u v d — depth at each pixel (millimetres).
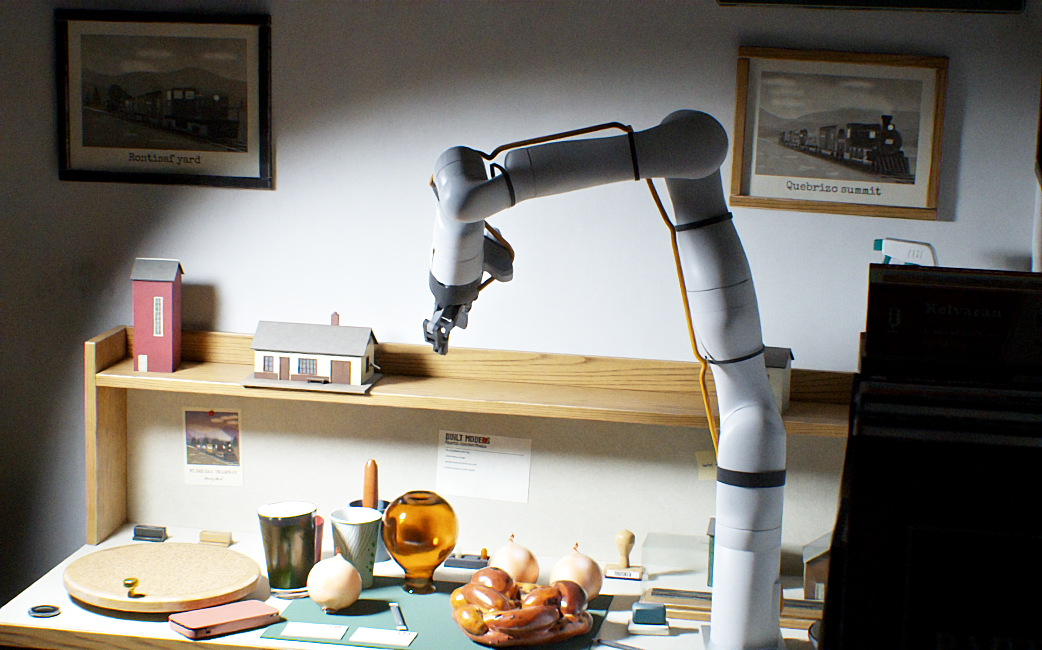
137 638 3098
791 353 3331
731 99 3366
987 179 3319
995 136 3305
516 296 3484
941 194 3335
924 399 775
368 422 3538
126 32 3514
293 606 3233
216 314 3579
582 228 3445
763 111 3356
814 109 3341
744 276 2992
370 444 3544
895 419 742
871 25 3308
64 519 3695
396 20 3437
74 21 3526
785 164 3364
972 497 714
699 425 3299
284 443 3570
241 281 3561
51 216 3599
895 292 1621
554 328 3482
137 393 3600
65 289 3618
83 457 3668
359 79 3465
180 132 3528
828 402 3398
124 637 3101
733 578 3044
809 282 3396
